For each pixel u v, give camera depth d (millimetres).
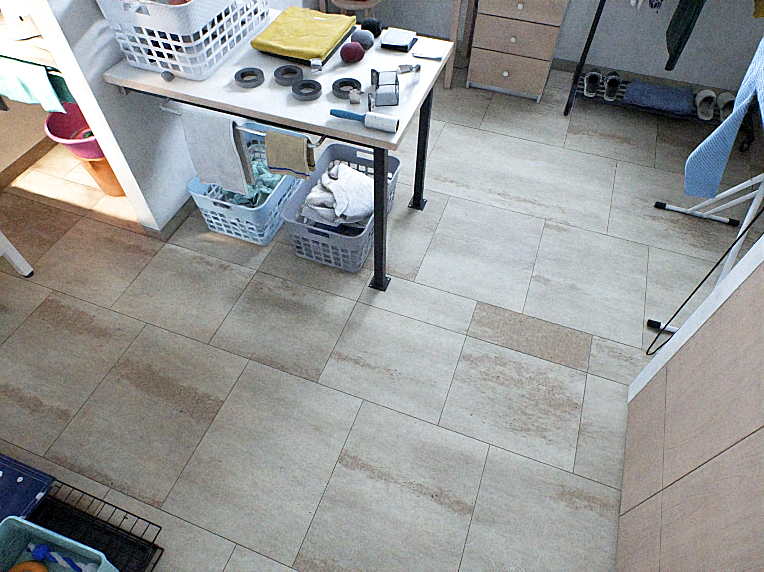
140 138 2032
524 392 1912
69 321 2098
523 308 2148
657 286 2220
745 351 1179
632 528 1507
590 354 2012
